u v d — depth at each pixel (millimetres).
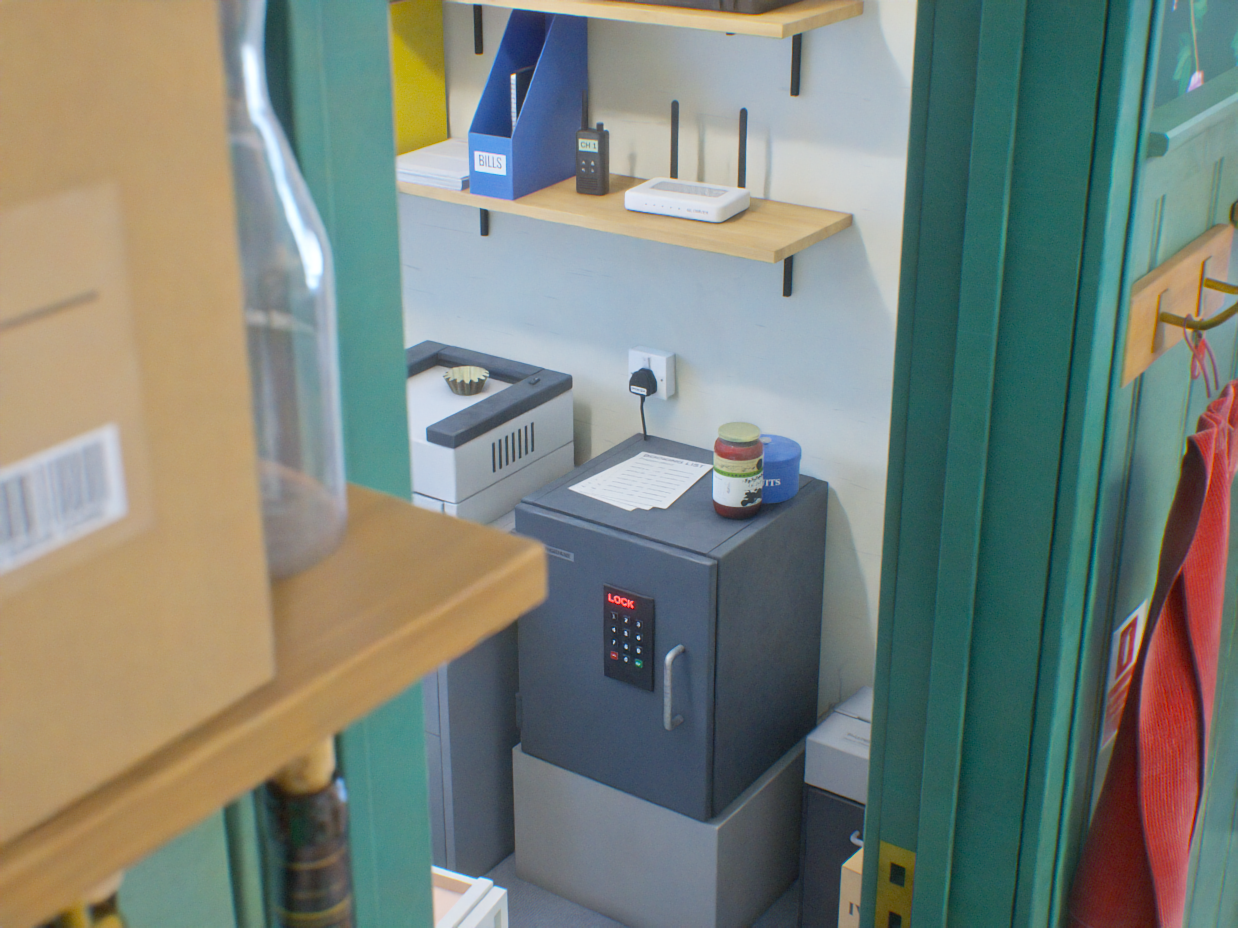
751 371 3343
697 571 3019
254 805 833
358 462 795
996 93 1552
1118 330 1627
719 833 3201
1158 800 1849
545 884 3509
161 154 440
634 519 3151
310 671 528
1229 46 1797
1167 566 1725
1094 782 2001
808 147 3119
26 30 399
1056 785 1802
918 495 1745
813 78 3069
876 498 3276
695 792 3189
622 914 3410
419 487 3333
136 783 475
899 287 1687
